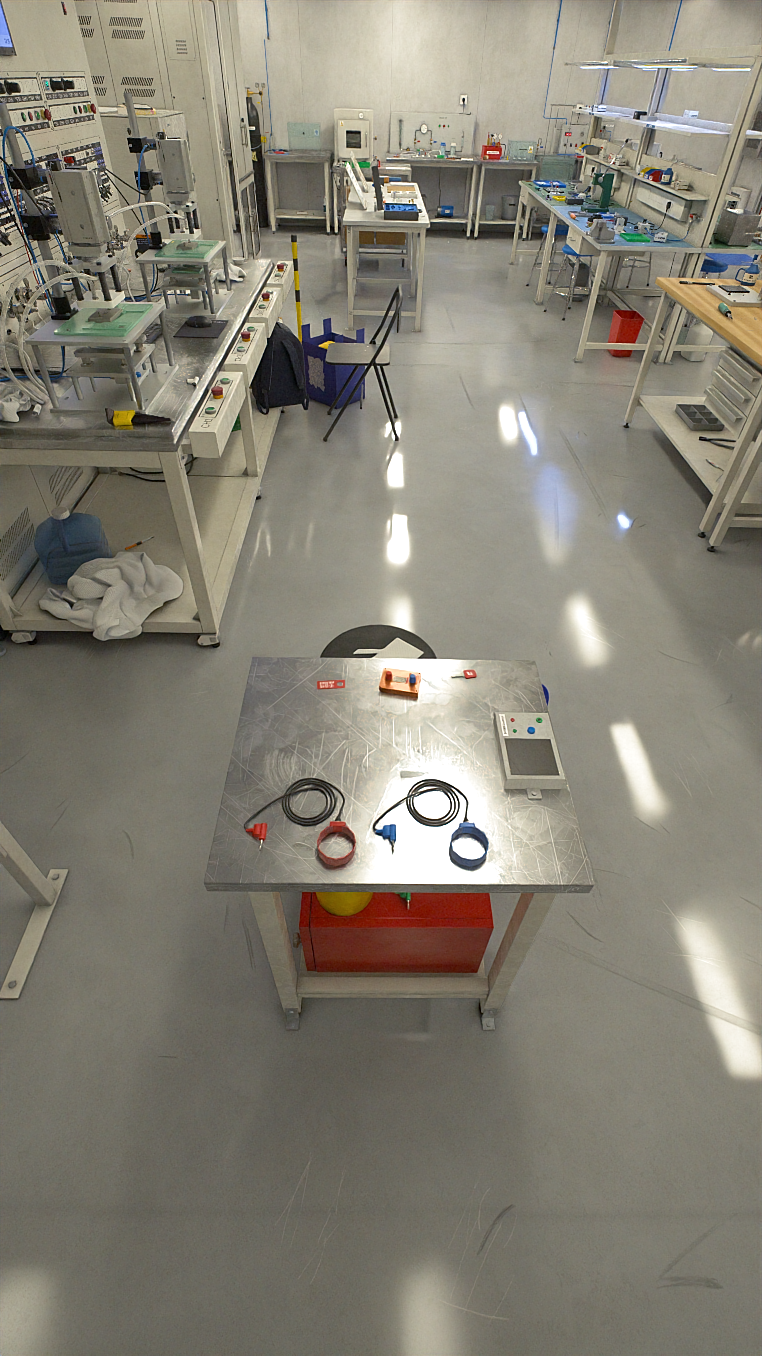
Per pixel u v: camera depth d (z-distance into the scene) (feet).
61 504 9.173
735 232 14.445
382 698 3.924
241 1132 4.351
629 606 8.796
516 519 10.439
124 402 6.373
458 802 3.366
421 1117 4.439
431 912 4.128
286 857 3.118
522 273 23.376
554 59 25.363
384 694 3.949
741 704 7.465
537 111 26.492
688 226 14.910
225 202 17.354
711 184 13.905
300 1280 3.827
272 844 3.168
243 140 19.552
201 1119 4.399
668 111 26.516
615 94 26.125
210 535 9.045
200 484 10.134
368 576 9.160
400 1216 4.053
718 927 5.490
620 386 15.064
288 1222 4.018
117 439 5.996
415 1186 4.163
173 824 6.096
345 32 24.779
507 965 4.103
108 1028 4.797
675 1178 4.228
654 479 11.607
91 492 9.832
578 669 7.835
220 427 6.228
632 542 10.011
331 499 10.768
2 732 6.873
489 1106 4.496
